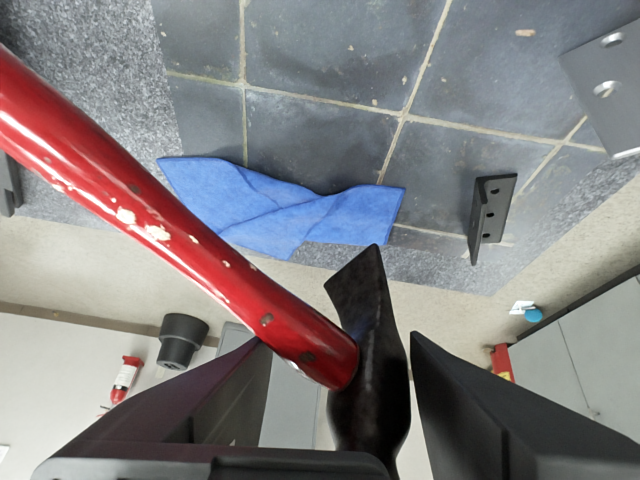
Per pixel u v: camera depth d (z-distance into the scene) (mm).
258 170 401
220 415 86
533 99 297
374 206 417
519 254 462
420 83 298
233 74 313
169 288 2666
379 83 302
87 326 3313
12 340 3167
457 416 87
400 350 136
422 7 254
